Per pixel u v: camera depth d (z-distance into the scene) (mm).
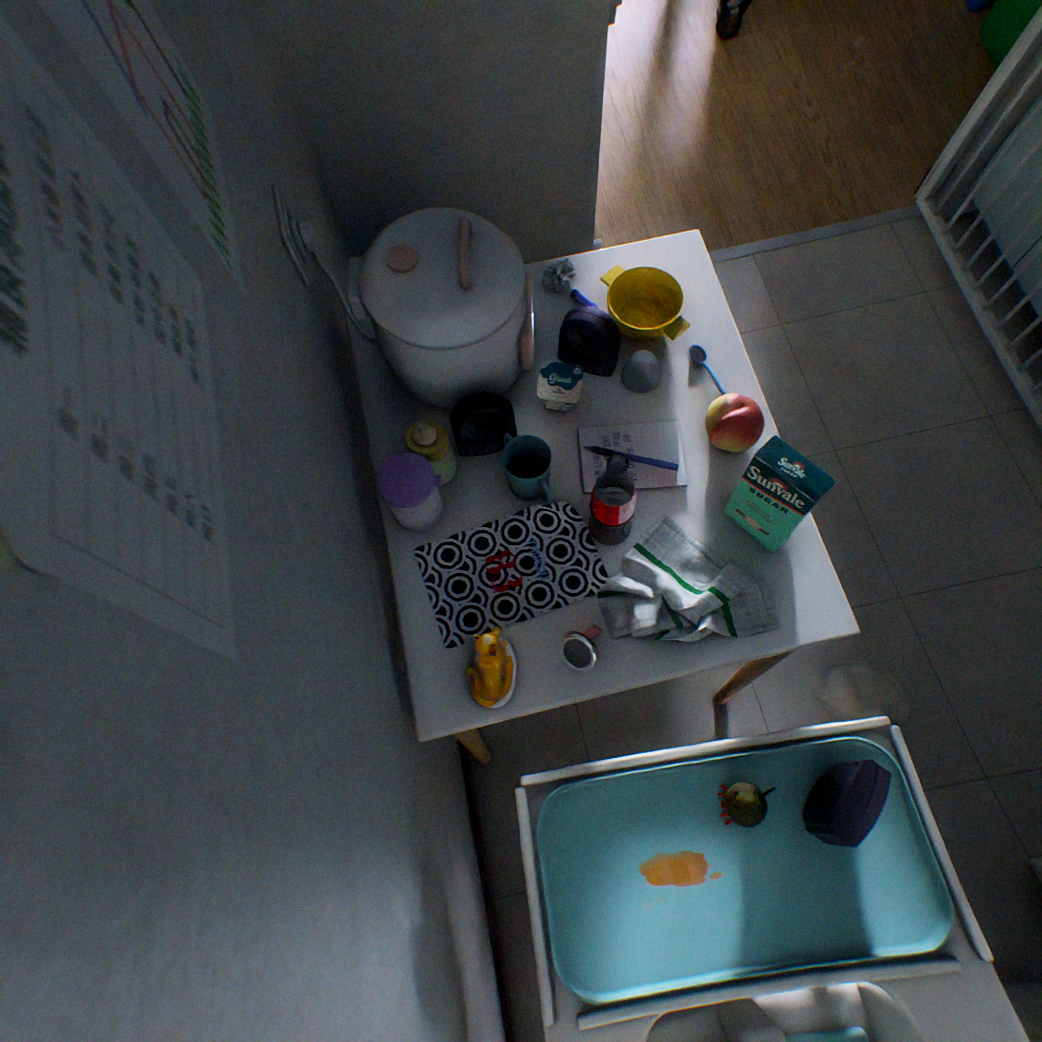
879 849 853
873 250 2106
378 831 718
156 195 524
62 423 331
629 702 1648
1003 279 2062
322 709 614
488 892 1446
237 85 906
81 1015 281
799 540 1012
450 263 925
